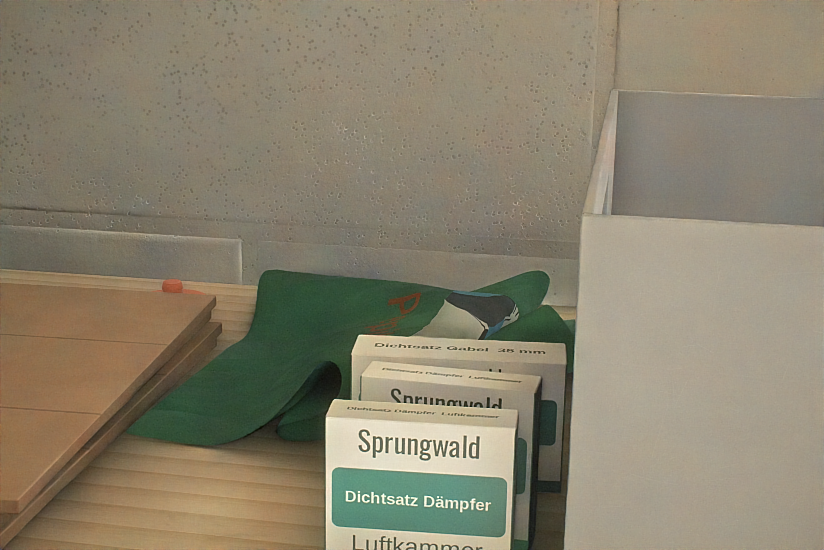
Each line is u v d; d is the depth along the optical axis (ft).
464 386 1.918
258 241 3.370
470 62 3.167
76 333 2.586
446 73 3.183
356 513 1.829
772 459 1.583
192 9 3.241
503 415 1.812
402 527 1.827
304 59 3.228
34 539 1.989
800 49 3.041
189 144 3.330
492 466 1.789
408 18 3.164
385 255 3.322
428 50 3.175
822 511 1.589
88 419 2.183
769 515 1.601
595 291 1.565
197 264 3.409
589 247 1.552
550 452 2.149
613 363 1.584
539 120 3.176
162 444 2.327
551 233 3.242
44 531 2.013
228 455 2.288
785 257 1.519
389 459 1.803
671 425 1.592
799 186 2.457
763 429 1.575
